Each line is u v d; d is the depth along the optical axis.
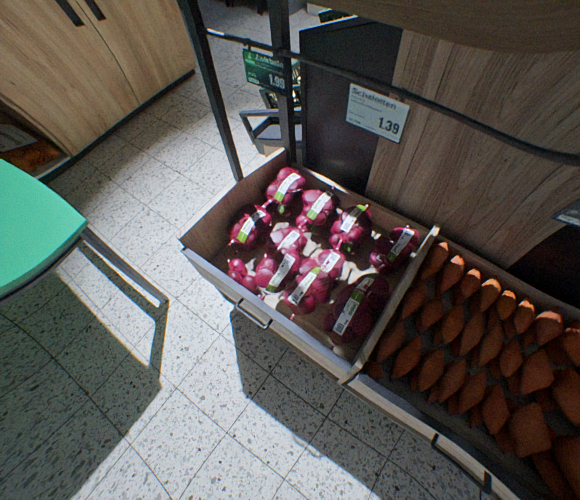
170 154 1.999
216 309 1.457
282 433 1.186
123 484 1.117
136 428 1.198
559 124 0.597
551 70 0.553
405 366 0.805
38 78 1.646
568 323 0.909
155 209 1.773
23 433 1.230
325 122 1.000
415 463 1.106
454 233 1.021
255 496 1.073
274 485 1.088
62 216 0.880
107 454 1.162
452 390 0.769
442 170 0.863
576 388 0.758
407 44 0.649
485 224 0.906
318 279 0.851
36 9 1.593
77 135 1.880
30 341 1.401
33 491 1.152
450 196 0.915
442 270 1.018
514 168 0.711
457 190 0.882
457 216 0.957
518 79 0.577
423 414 0.670
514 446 0.719
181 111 2.228
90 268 1.591
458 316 0.858
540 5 0.489
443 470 1.095
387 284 0.890
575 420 0.743
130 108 2.109
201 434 1.187
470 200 0.878
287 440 1.172
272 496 1.072
